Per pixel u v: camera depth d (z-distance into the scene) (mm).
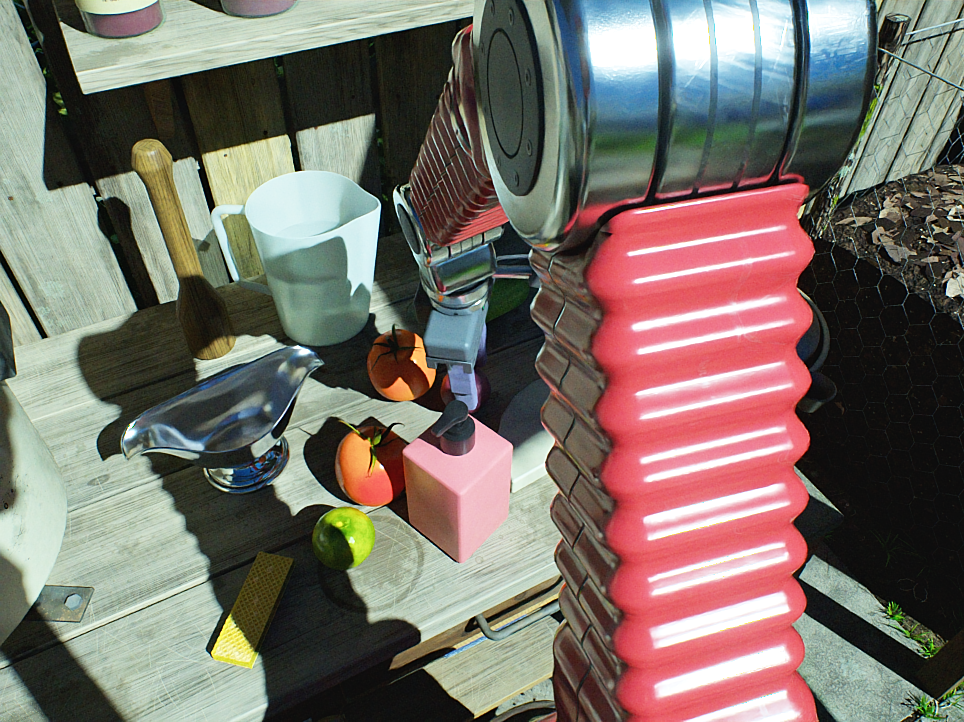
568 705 338
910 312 1476
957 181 1651
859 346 1617
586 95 201
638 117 206
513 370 965
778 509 270
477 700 1219
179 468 857
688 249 237
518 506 823
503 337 1007
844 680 1483
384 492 780
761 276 243
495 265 690
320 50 967
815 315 1200
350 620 731
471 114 358
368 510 822
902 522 1667
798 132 223
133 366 965
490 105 267
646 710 282
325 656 706
